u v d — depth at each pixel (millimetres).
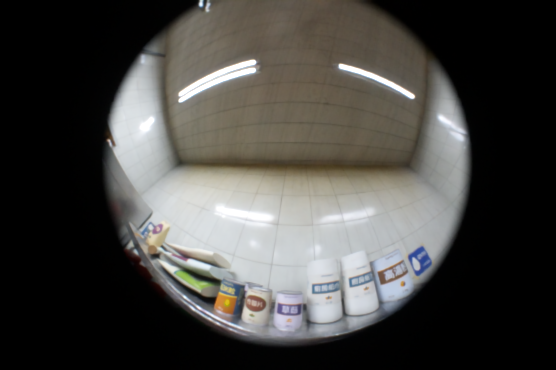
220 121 994
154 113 636
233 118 977
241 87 813
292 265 345
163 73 501
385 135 900
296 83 784
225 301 83
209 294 93
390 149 971
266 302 107
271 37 516
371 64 531
